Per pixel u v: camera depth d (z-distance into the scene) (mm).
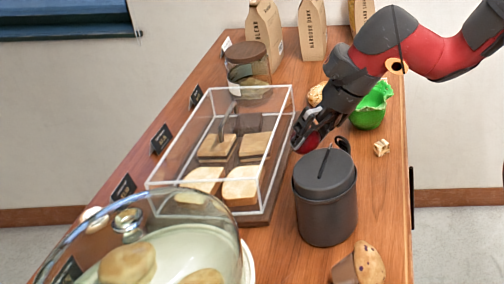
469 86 1930
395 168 1080
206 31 1817
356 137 1185
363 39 852
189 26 1807
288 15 1798
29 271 1938
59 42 1822
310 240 891
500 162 2076
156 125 1258
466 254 1933
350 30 1761
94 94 1909
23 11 1908
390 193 1012
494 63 1892
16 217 2121
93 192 2090
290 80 1444
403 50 847
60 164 2031
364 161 1104
